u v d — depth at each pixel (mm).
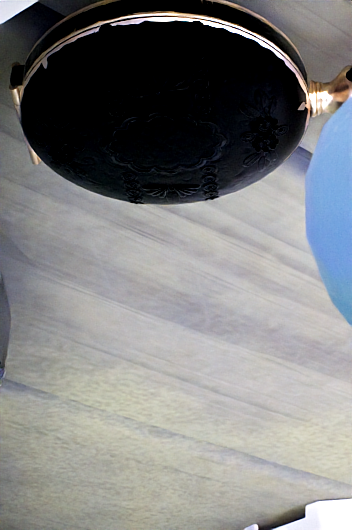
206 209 195
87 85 144
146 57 141
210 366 249
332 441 292
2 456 287
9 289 213
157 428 276
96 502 322
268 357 247
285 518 346
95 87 144
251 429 281
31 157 162
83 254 204
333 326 236
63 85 145
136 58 141
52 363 242
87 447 285
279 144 159
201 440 285
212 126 152
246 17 144
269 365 250
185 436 292
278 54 147
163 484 312
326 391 265
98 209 192
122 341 235
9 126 171
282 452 297
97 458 292
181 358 244
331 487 328
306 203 71
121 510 329
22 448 283
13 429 272
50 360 241
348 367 254
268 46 145
